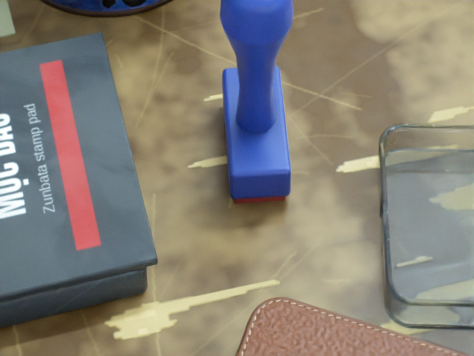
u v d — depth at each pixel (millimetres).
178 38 598
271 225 531
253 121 537
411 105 571
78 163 531
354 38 597
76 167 530
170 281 514
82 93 555
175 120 567
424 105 571
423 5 610
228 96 552
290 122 565
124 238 507
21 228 511
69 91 556
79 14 606
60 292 498
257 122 537
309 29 601
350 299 508
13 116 547
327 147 556
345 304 507
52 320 503
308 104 572
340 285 512
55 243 506
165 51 593
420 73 583
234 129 541
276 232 529
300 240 526
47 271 498
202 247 524
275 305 483
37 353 494
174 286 513
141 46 595
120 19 606
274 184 530
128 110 570
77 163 531
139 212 515
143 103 573
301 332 476
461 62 587
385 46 594
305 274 516
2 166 530
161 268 518
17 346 496
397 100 573
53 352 494
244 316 504
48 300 498
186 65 587
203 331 500
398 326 500
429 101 573
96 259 501
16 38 598
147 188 543
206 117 568
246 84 528
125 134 540
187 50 593
